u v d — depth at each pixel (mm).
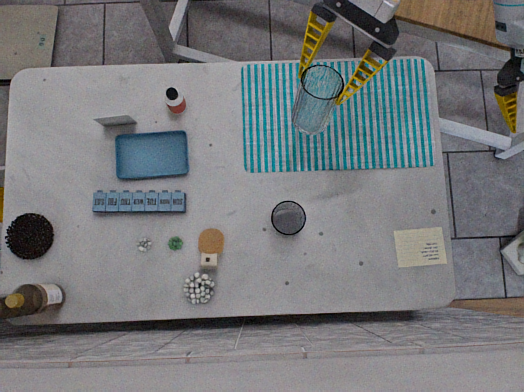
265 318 1191
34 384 539
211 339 815
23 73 1083
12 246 1015
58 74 1084
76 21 1897
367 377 521
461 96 1870
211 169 1055
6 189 1041
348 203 1047
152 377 565
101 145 1060
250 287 1016
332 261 1027
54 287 967
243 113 1074
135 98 1078
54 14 1873
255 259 1025
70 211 1036
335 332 851
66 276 1014
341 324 984
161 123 1070
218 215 1039
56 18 1872
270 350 668
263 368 594
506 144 1698
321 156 1061
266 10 1915
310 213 1043
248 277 1019
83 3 1911
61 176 1047
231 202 1044
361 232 1038
